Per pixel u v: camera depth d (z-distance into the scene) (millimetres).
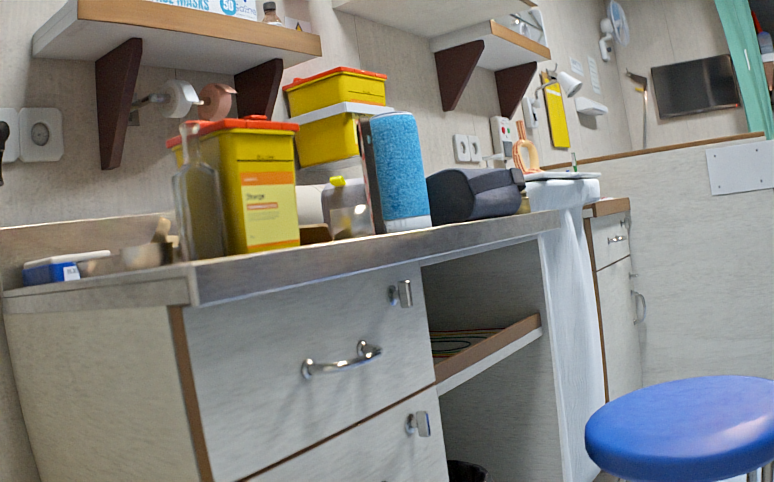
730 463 661
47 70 909
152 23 898
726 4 3233
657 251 2072
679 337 2048
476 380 1392
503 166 2290
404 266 844
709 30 3674
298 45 1177
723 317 1956
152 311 571
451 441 1440
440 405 1448
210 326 573
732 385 860
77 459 710
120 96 945
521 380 1331
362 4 1561
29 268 793
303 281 642
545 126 2707
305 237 791
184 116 1150
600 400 1579
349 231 790
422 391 848
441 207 981
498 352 1120
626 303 1989
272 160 707
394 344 807
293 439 642
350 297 746
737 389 836
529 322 1244
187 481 571
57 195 918
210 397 562
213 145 665
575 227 1585
